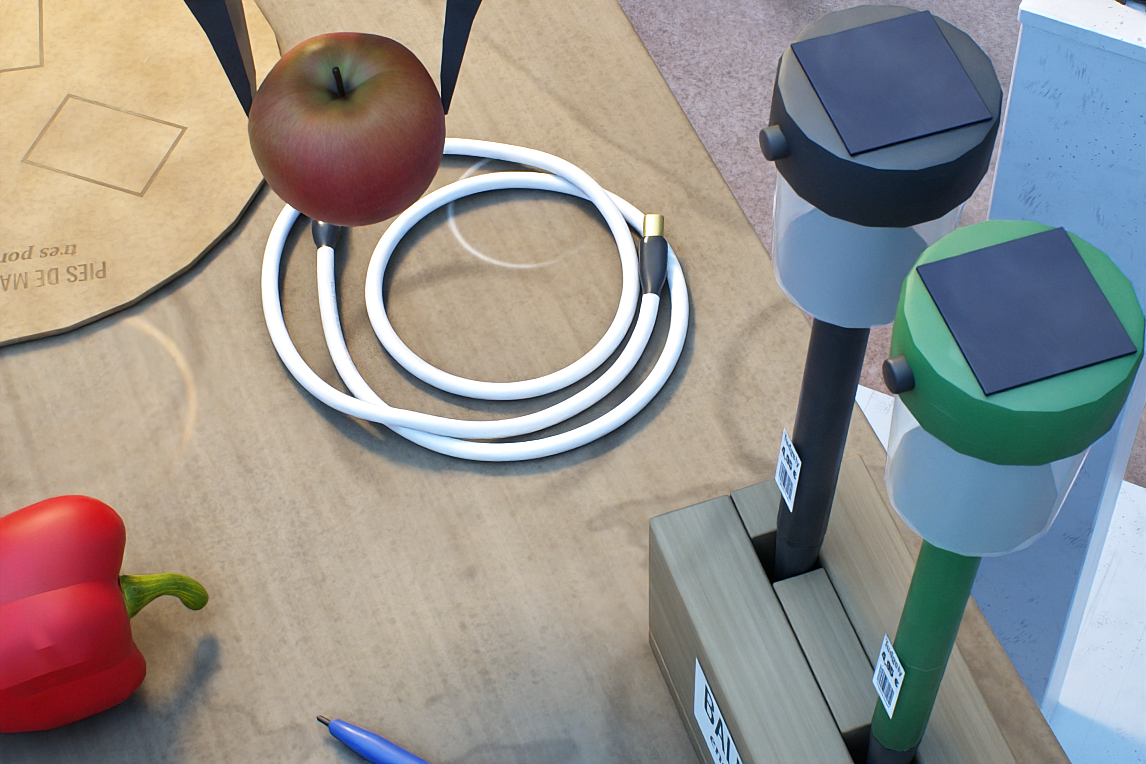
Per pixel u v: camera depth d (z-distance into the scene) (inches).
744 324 38.18
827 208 24.06
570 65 41.73
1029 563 58.98
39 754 33.85
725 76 87.37
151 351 38.16
